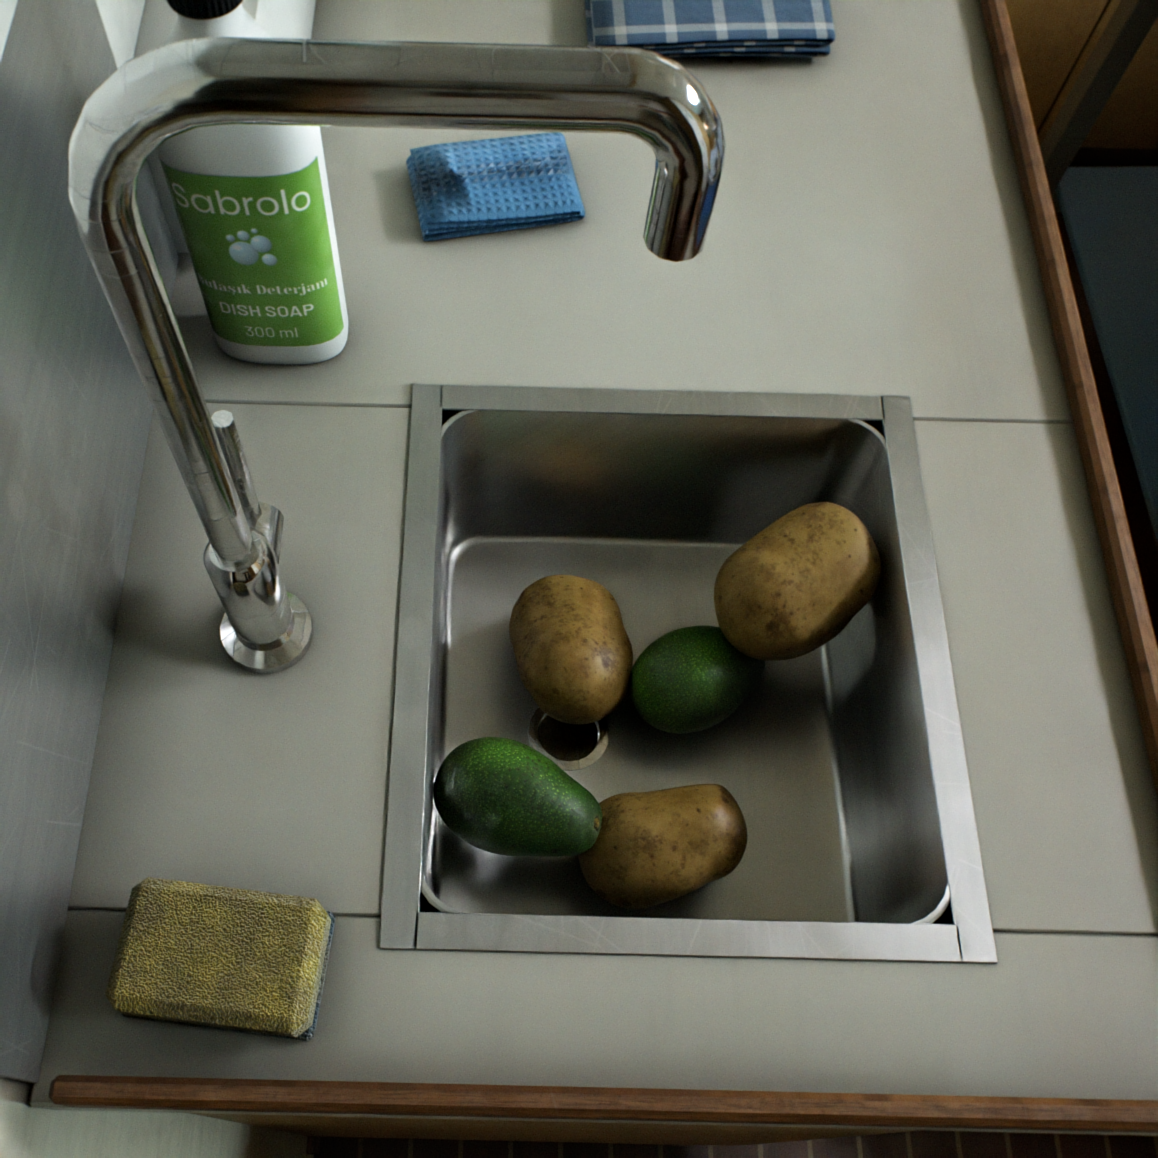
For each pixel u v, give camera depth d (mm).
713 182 286
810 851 640
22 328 432
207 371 610
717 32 695
